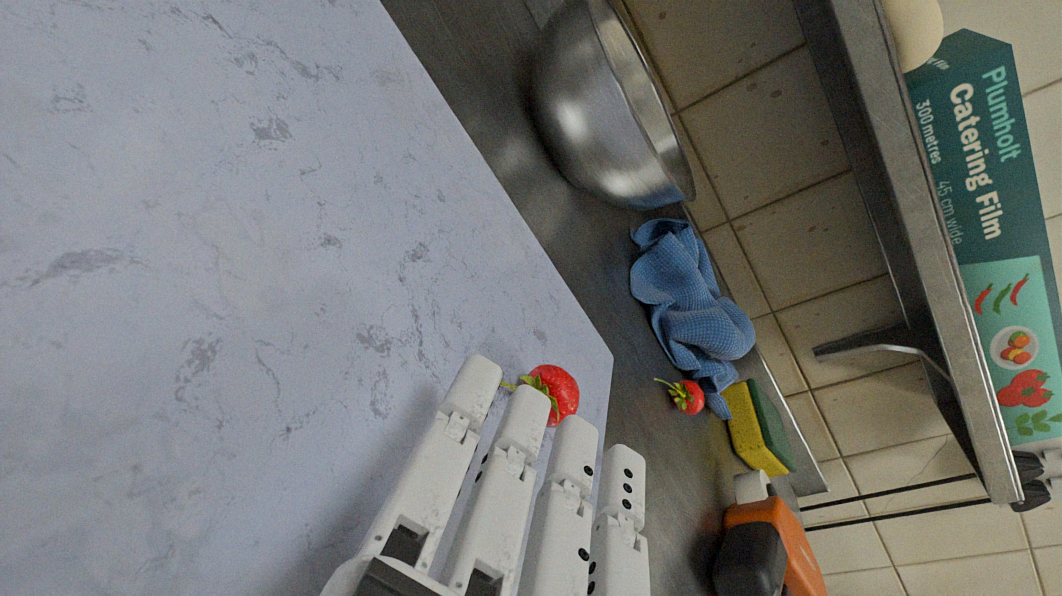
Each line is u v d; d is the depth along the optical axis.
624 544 0.152
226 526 0.131
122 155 0.143
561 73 0.384
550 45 0.394
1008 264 0.510
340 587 0.097
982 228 0.495
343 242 0.201
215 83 0.177
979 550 0.900
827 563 0.997
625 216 0.582
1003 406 0.601
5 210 0.116
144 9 0.165
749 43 0.564
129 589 0.111
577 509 0.156
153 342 0.132
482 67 0.388
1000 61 0.421
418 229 0.245
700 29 0.566
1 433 0.103
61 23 0.141
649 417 0.416
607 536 0.154
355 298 0.196
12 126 0.123
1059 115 0.542
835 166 0.613
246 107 0.185
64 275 0.121
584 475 0.166
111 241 0.133
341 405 0.173
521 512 0.140
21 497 0.102
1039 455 0.729
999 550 0.891
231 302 0.154
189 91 0.168
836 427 0.818
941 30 0.409
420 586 0.097
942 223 0.456
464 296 0.257
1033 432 0.614
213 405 0.139
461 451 0.145
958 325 0.503
